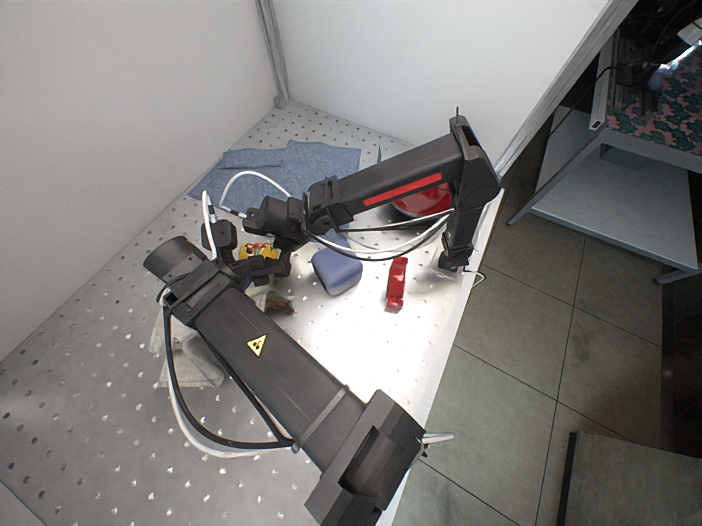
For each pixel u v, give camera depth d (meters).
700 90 1.219
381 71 0.796
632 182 1.679
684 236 1.496
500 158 0.811
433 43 0.674
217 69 0.758
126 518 0.484
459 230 0.505
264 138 0.956
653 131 1.079
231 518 0.487
